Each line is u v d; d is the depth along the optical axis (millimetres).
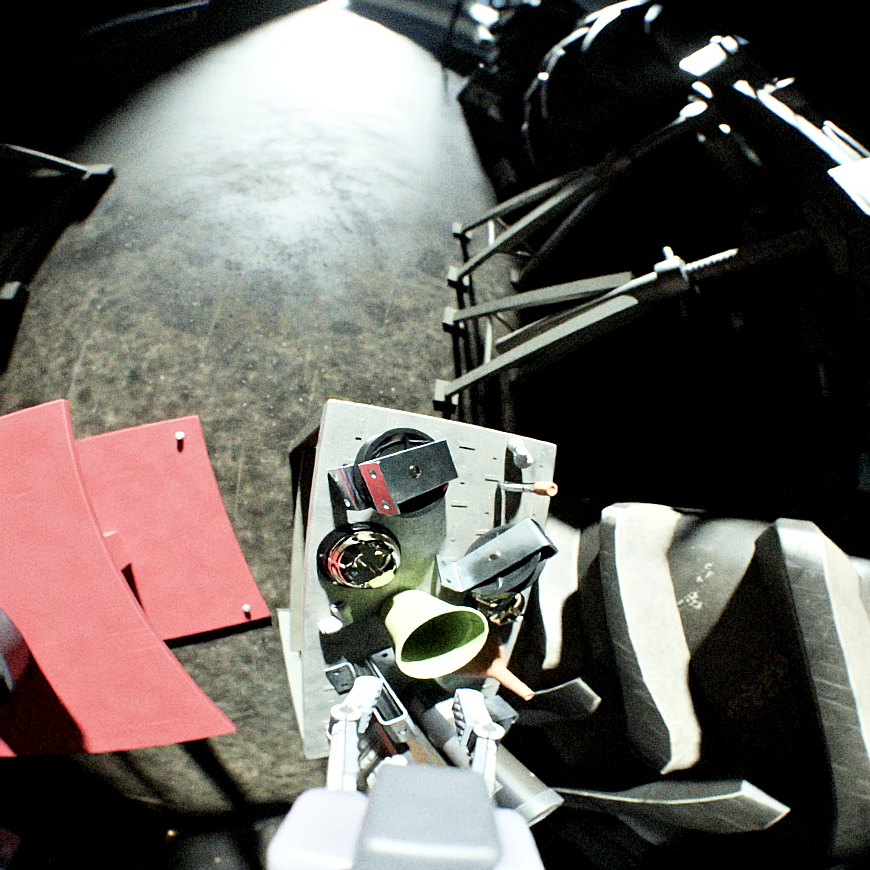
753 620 198
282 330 677
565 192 459
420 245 794
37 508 194
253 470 693
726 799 89
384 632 313
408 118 665
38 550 195
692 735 175
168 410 595
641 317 1407
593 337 598
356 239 709
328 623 270
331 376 743
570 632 446
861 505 307
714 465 1273
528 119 446
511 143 933
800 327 336
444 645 281
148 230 467
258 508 706
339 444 276
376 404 800
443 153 772
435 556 326
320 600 281
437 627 306
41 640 190
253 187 545
